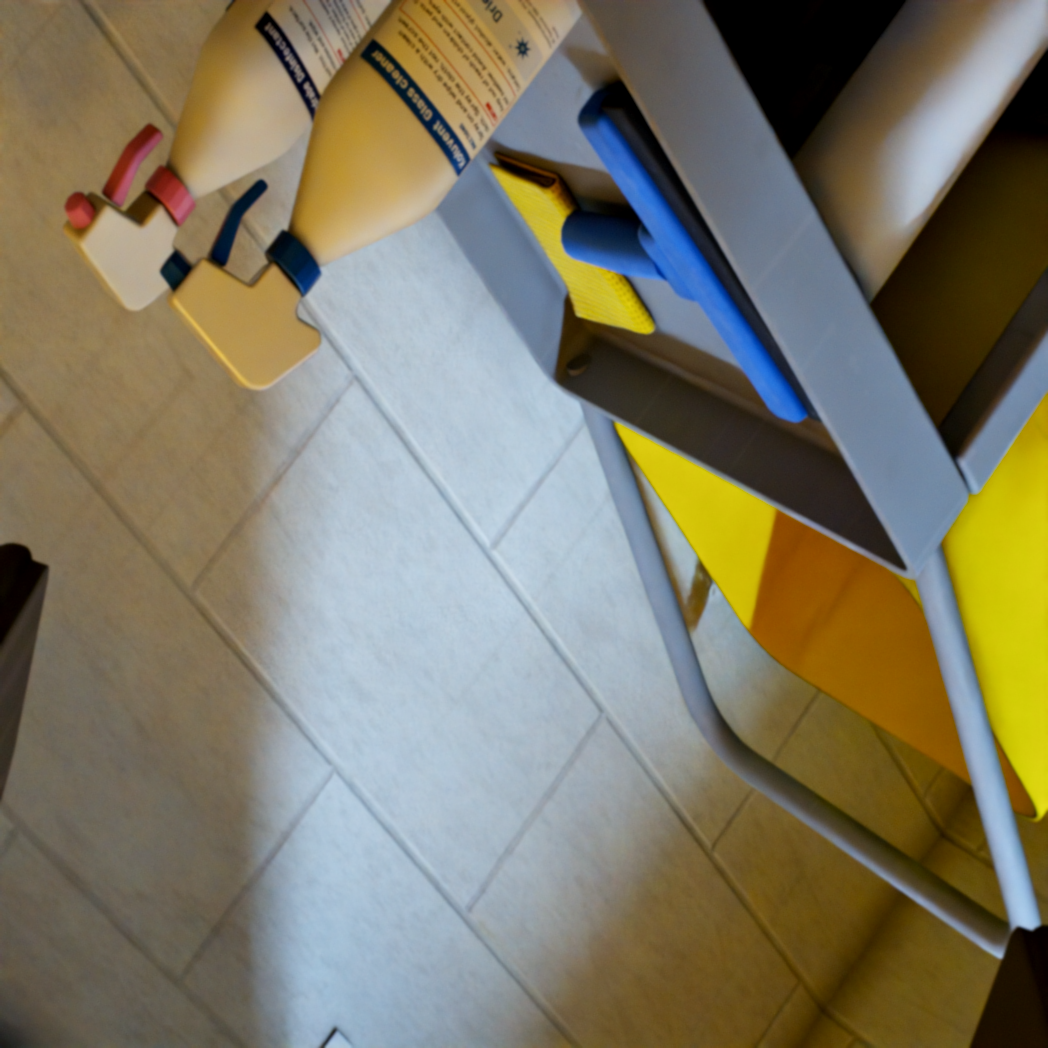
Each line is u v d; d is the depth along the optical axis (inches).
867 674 75.43
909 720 73.25
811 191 59.48
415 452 72.94
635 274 61.64
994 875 89.32
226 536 69.73
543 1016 82.07
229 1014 74.16
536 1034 82.10
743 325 59.24
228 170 57.74
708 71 50.93
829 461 63.38
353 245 51.99
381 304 70.86
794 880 87.79
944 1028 86.75
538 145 64.65
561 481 76.57
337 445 71.21
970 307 64.50
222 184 58.01
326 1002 76.31
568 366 72.75
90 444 66.36
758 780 77.29
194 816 71.54
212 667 70.59
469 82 52.08
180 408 67.76
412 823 76.52
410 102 51.62
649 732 81.60
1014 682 64.73
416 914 77.58
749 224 52.69
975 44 60.18
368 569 73.01
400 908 77.12
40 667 67.19
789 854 87.27
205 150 57.09
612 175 57.82
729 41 76.06
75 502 66.54
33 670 67.09
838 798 88.06
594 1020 83.57
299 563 71.47
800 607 78.53
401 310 71.33
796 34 73.72
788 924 88.21
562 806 80.12
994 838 64.11
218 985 73.63
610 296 67.85
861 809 88.96
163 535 68.48
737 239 52.59
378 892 76.42
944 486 58.52
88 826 69.44
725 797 84.56
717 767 83.94
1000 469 62.26
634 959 83.95
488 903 79.28
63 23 62.73
